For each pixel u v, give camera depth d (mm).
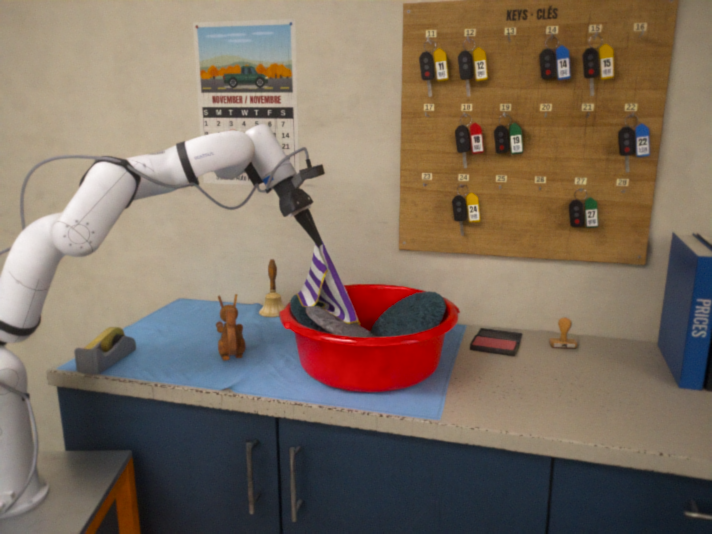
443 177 1604
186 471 1386
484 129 1547
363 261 1740
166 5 1707
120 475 1328
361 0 1565
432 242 1656
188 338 1592
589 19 1425
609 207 1514
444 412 1215
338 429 1251
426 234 1655
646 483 1107
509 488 1182
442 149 1587
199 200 1831
